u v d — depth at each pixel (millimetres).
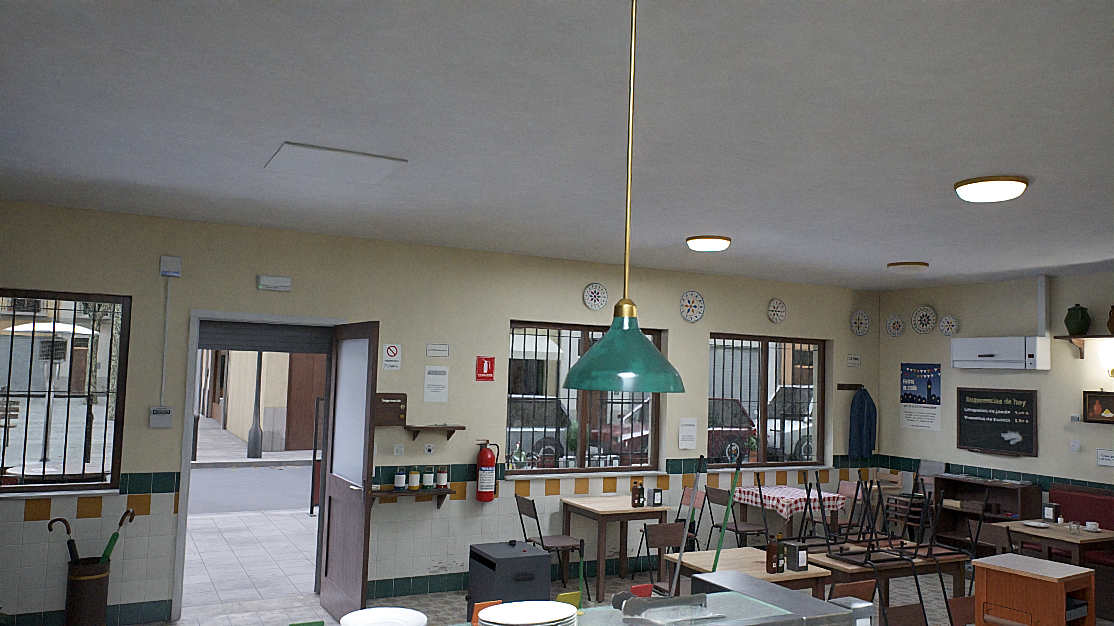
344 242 6668
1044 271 7576
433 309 6996
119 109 3538
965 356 8268
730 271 8275
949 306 8704
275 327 6713
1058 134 3468
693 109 3277
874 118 3323
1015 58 2678
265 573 7378
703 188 4650
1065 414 7602
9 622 5541
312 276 6540
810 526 8869
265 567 7592
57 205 5751
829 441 9113
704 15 2423
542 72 2924
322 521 6797
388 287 6822
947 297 8731
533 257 7455
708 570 4829
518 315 7363
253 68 2985
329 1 2413
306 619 6092
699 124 3470
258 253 6359
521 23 2518
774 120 3386
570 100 3215
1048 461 7714
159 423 5958
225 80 3123
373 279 6766
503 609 1616
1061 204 4788
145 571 5920
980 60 2702
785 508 7709
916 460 8947
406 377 6863
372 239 6775
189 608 6279
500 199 5128
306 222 6202
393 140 3868
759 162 4052
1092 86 2909
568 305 7603
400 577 6774
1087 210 4929
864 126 3431
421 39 2667
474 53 2769
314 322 6520
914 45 2596
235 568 7526
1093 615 4562
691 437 8180
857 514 9198
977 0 2283
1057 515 7000
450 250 7087
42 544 5641
